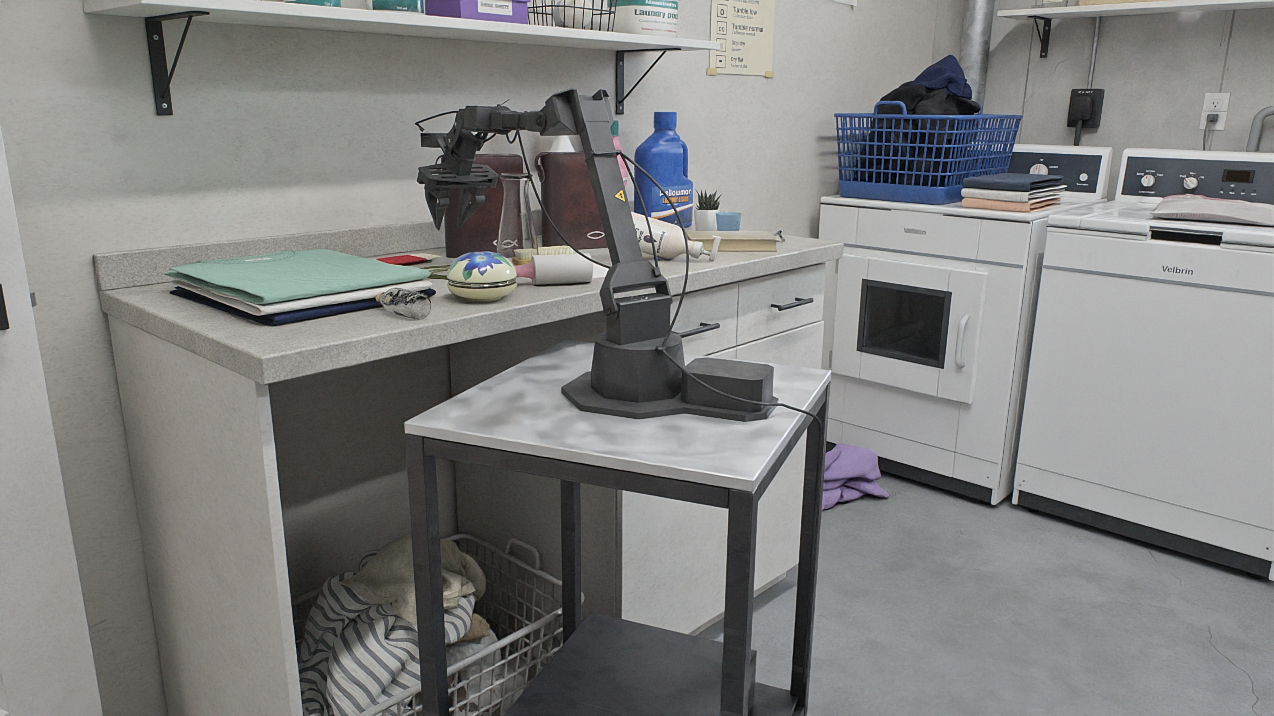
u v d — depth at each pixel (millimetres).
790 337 2065
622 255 1254
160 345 1356
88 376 1509
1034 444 2706
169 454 1422
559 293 1501
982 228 2638
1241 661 2048
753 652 1513
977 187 2657
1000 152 3188
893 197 2841
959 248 2697
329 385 1841
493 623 2125
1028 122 3276
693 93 2494
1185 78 2922
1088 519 2652
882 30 3165
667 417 1201
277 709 1314
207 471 1323
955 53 3407
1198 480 2423
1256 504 2341
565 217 1914
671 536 1871
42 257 1428
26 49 1361
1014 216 2566
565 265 1549
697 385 1215
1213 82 2873
